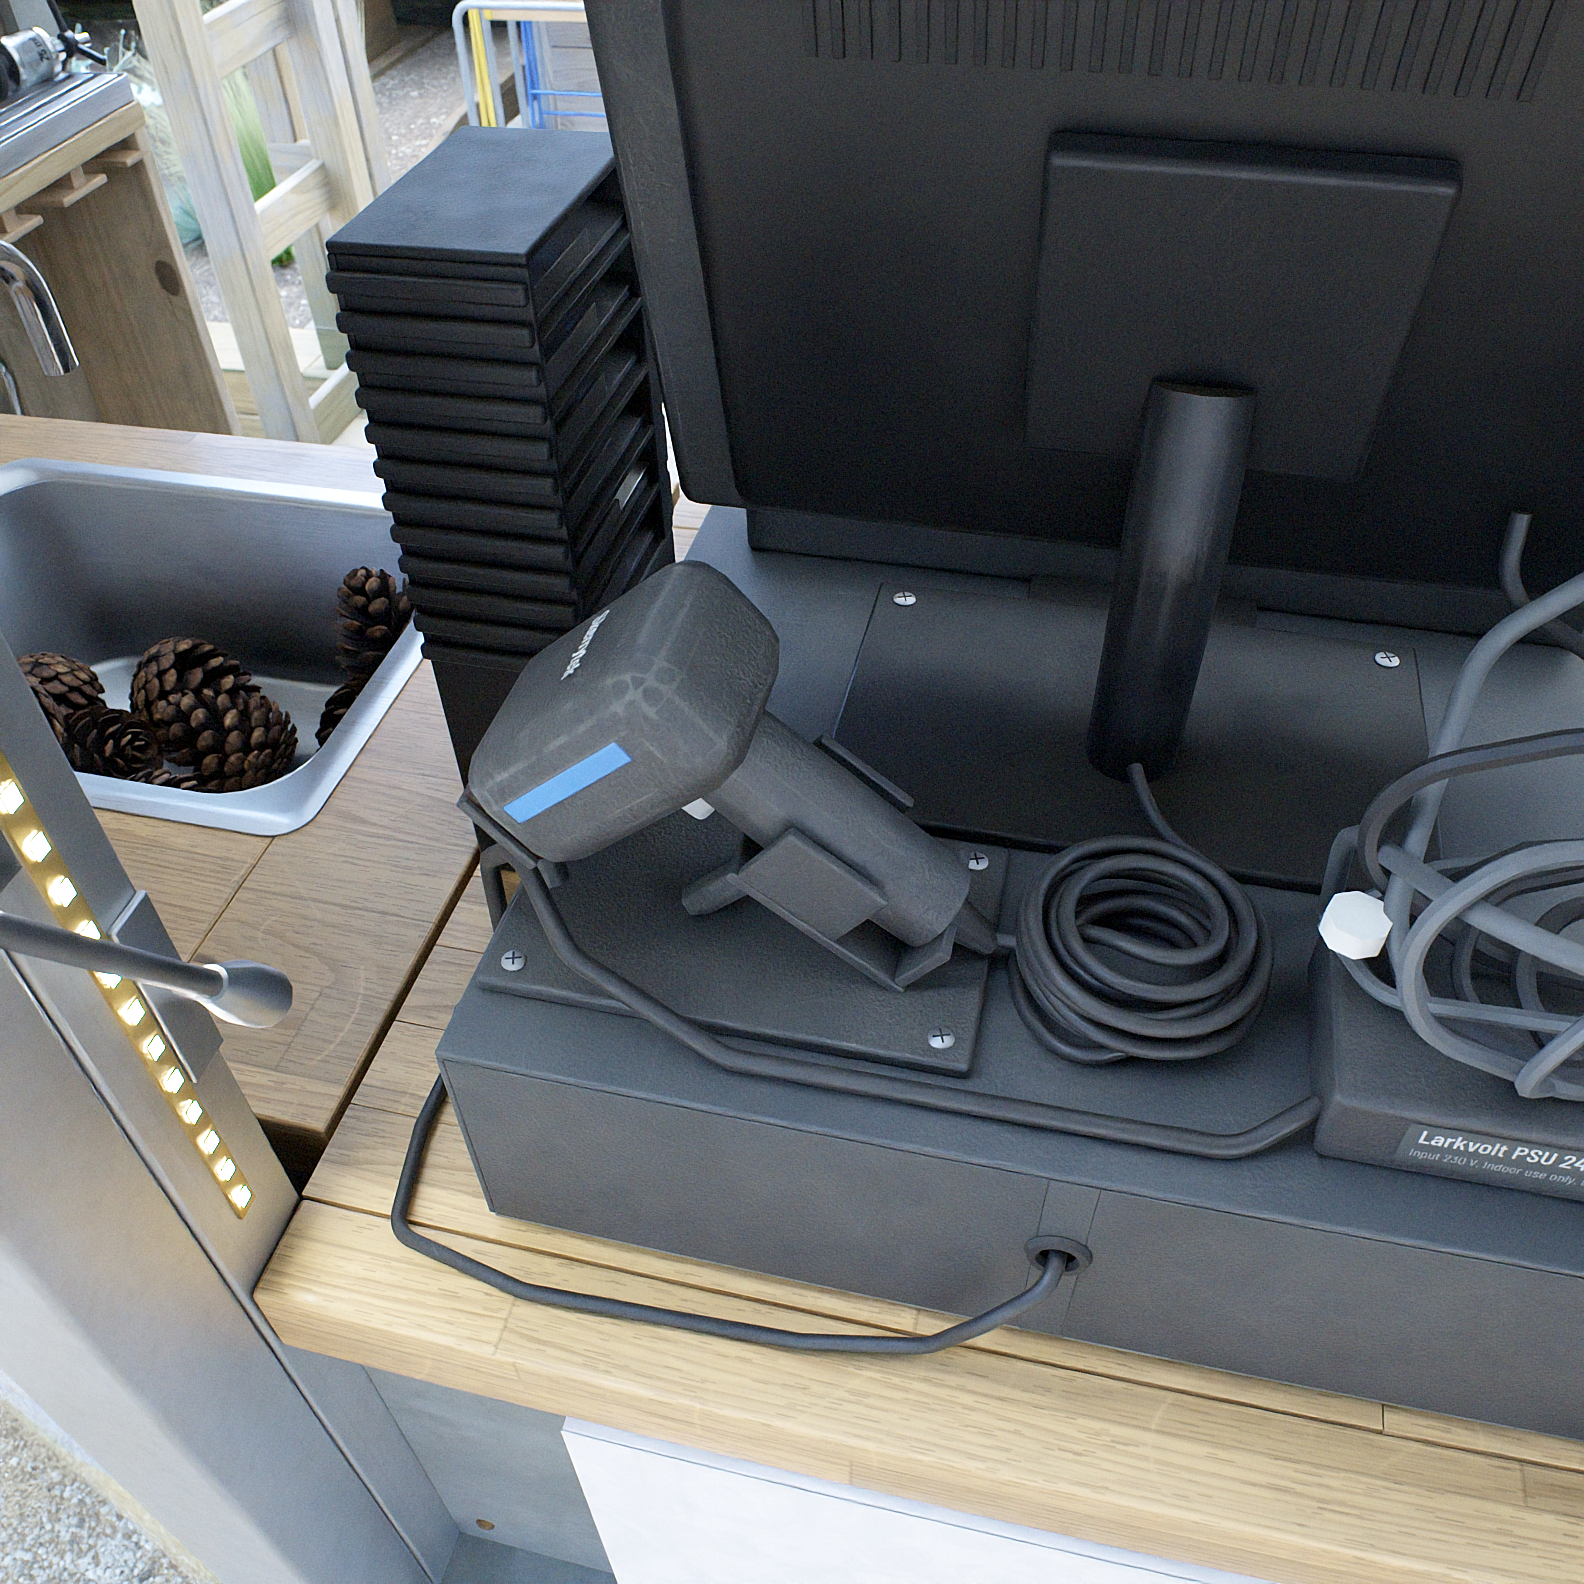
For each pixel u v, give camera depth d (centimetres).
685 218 41.6
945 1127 38.6
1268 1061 39.9
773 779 38.0
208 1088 42.5
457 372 42.6
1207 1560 42.5
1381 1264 36.8
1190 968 41.0
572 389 45.2
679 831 46.4
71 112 113.2
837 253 38.8
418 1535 65.2
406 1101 52.0
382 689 69.4
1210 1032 40.4
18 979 33.6
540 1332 45.4
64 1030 35.6
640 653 34.8
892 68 33.7
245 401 296.5
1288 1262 37.8
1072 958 39.5
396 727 67.5
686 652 35.4
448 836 62.0
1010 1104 38.3
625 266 50.7
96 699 87.8
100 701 87.1
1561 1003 37.4
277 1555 51.5
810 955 42.4
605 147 46.1
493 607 49.0
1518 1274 35.6
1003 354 40.4
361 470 85.0
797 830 38.5
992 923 43.2
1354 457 39.3
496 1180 45.7
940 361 41.2
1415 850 36.6
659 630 35.5
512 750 37.2
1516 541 40.6
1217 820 46.1
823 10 32.9
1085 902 43.0
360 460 85.9
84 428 90.1
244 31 219.1
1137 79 32.6
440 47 411.2
